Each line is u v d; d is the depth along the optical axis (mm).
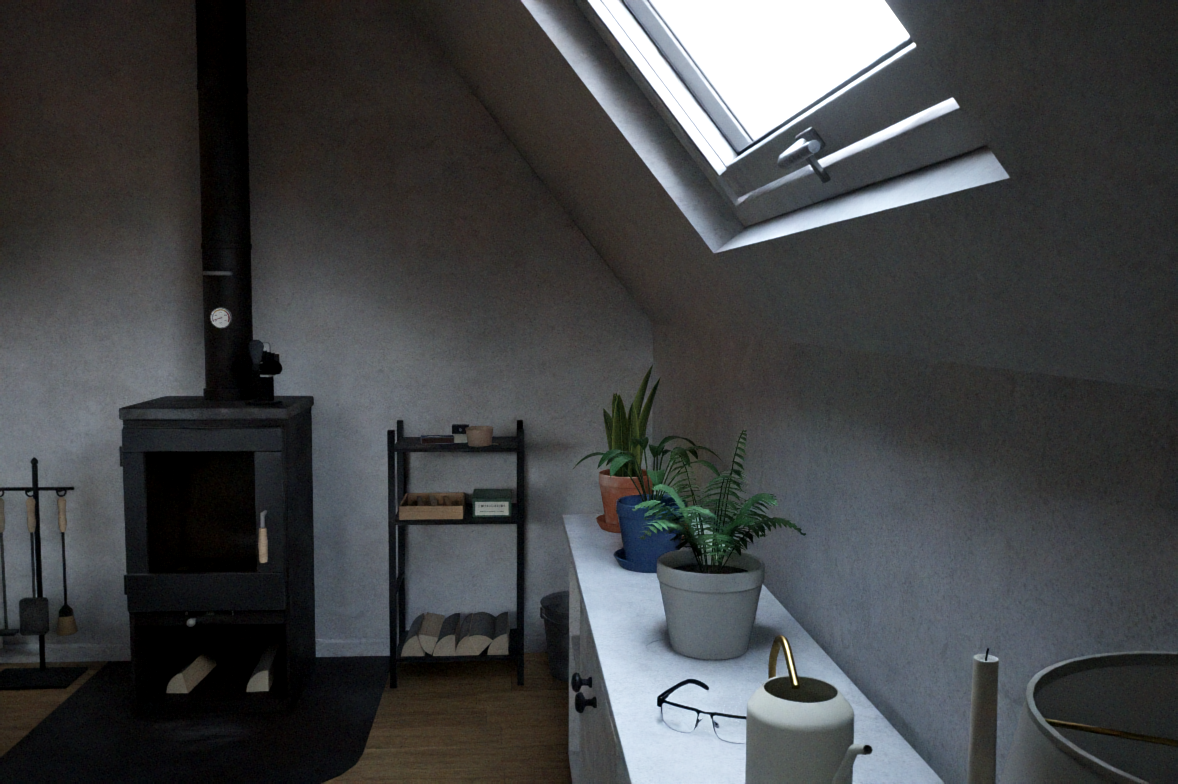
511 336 3614
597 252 3610
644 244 2567
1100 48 595
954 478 1184
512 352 3619
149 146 3470
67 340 3505
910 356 1313
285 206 3519
